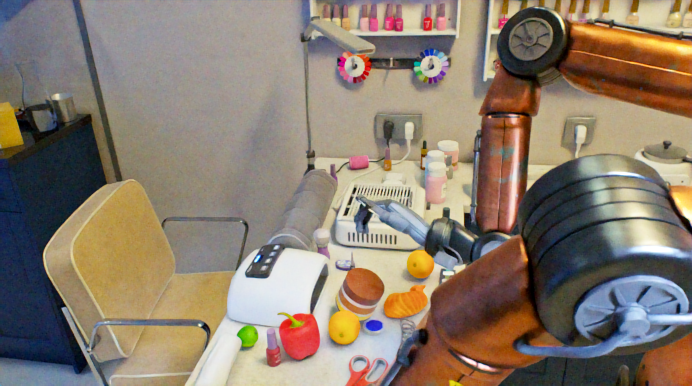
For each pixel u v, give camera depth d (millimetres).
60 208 1961
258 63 1897
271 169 2073
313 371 1041
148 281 1654
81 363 2121
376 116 1880
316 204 1528
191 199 2201
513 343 357
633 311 299
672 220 301
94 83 2043
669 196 324
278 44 1855
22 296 1988
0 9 1984
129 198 1648
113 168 2202
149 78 1998
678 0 1547
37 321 2033
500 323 350
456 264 748
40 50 2028
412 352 416
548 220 329
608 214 304
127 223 1603
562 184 337
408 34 1696
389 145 1943
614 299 301
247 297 1152
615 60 708
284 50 1860
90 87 2058
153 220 1750
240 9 1826
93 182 2137
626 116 1756
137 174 2194
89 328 1414
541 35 744
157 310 1706
